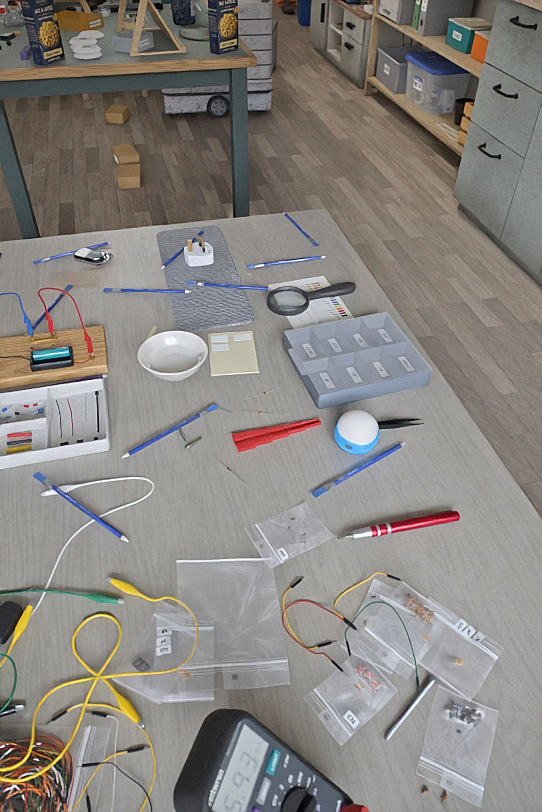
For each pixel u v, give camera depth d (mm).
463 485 727
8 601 597
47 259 1088
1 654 562
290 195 3020
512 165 2422
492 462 754
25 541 661
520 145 2354
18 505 696
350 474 730
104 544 660
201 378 863
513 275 2495
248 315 970
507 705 543
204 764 394
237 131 2336
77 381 850
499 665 569
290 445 771
